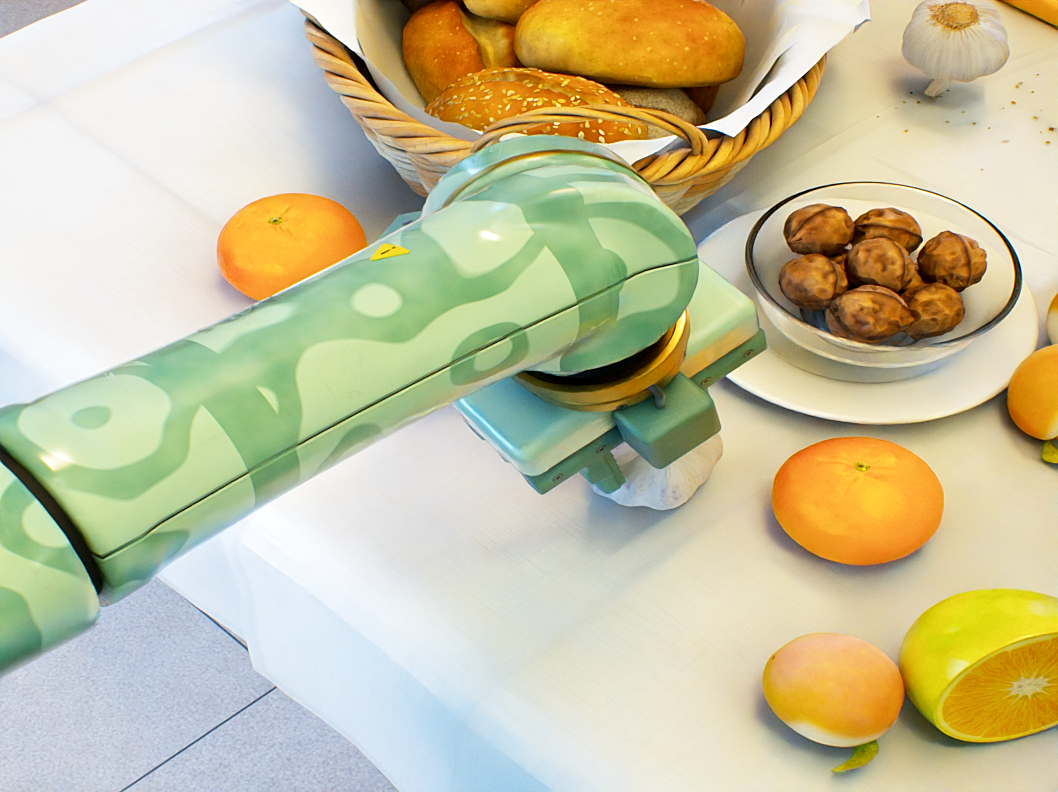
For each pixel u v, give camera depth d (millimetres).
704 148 724
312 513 770
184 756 1466
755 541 765
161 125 942
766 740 699
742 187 920
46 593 413
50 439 432
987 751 698
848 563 734
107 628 1549
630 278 527
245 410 457
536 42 848
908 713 709
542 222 510
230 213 898
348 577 752
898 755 696
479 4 899
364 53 849
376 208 902
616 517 772
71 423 438
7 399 935
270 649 875
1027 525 774
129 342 836
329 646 797
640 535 766
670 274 532
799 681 666
